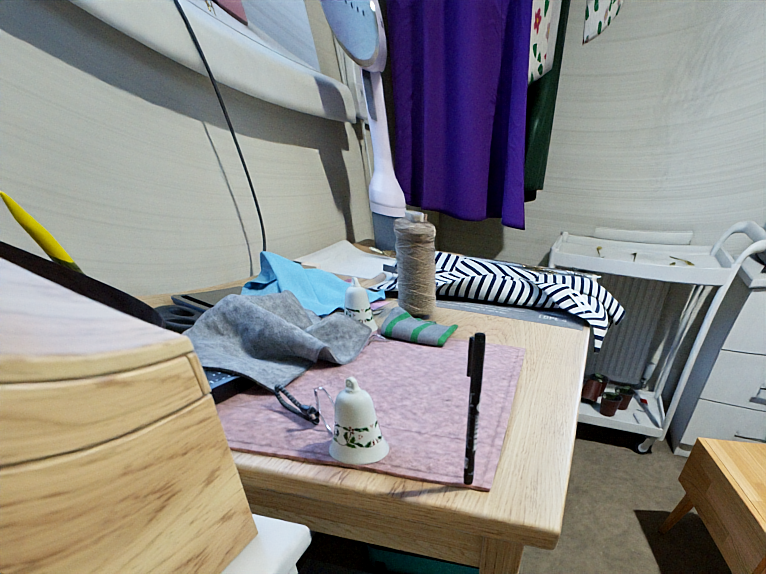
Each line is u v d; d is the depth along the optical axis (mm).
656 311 1939
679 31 1635
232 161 906
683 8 1623
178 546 290
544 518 409
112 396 232
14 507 213
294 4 1129
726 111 1679
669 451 2067
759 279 1529
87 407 225
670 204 1776
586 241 1806
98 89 752
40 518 219
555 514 414
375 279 971
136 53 801
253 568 347
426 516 419
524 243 1929
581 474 1855
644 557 1519
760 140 1701
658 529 1628
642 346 2058
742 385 1754
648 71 1661
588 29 1328
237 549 351
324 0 1003
